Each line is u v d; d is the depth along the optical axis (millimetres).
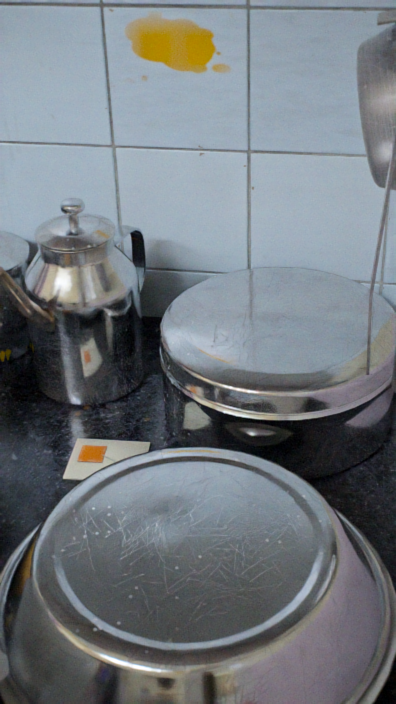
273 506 546
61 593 496
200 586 498
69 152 781
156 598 492
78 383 731
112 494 560
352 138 731
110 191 793
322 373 631
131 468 577
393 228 764
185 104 741
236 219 785
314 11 686
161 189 783
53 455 695
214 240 799
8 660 509
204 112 741
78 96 754
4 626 524
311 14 687
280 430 635
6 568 576
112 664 462
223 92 730
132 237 787
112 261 708
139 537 529
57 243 688
